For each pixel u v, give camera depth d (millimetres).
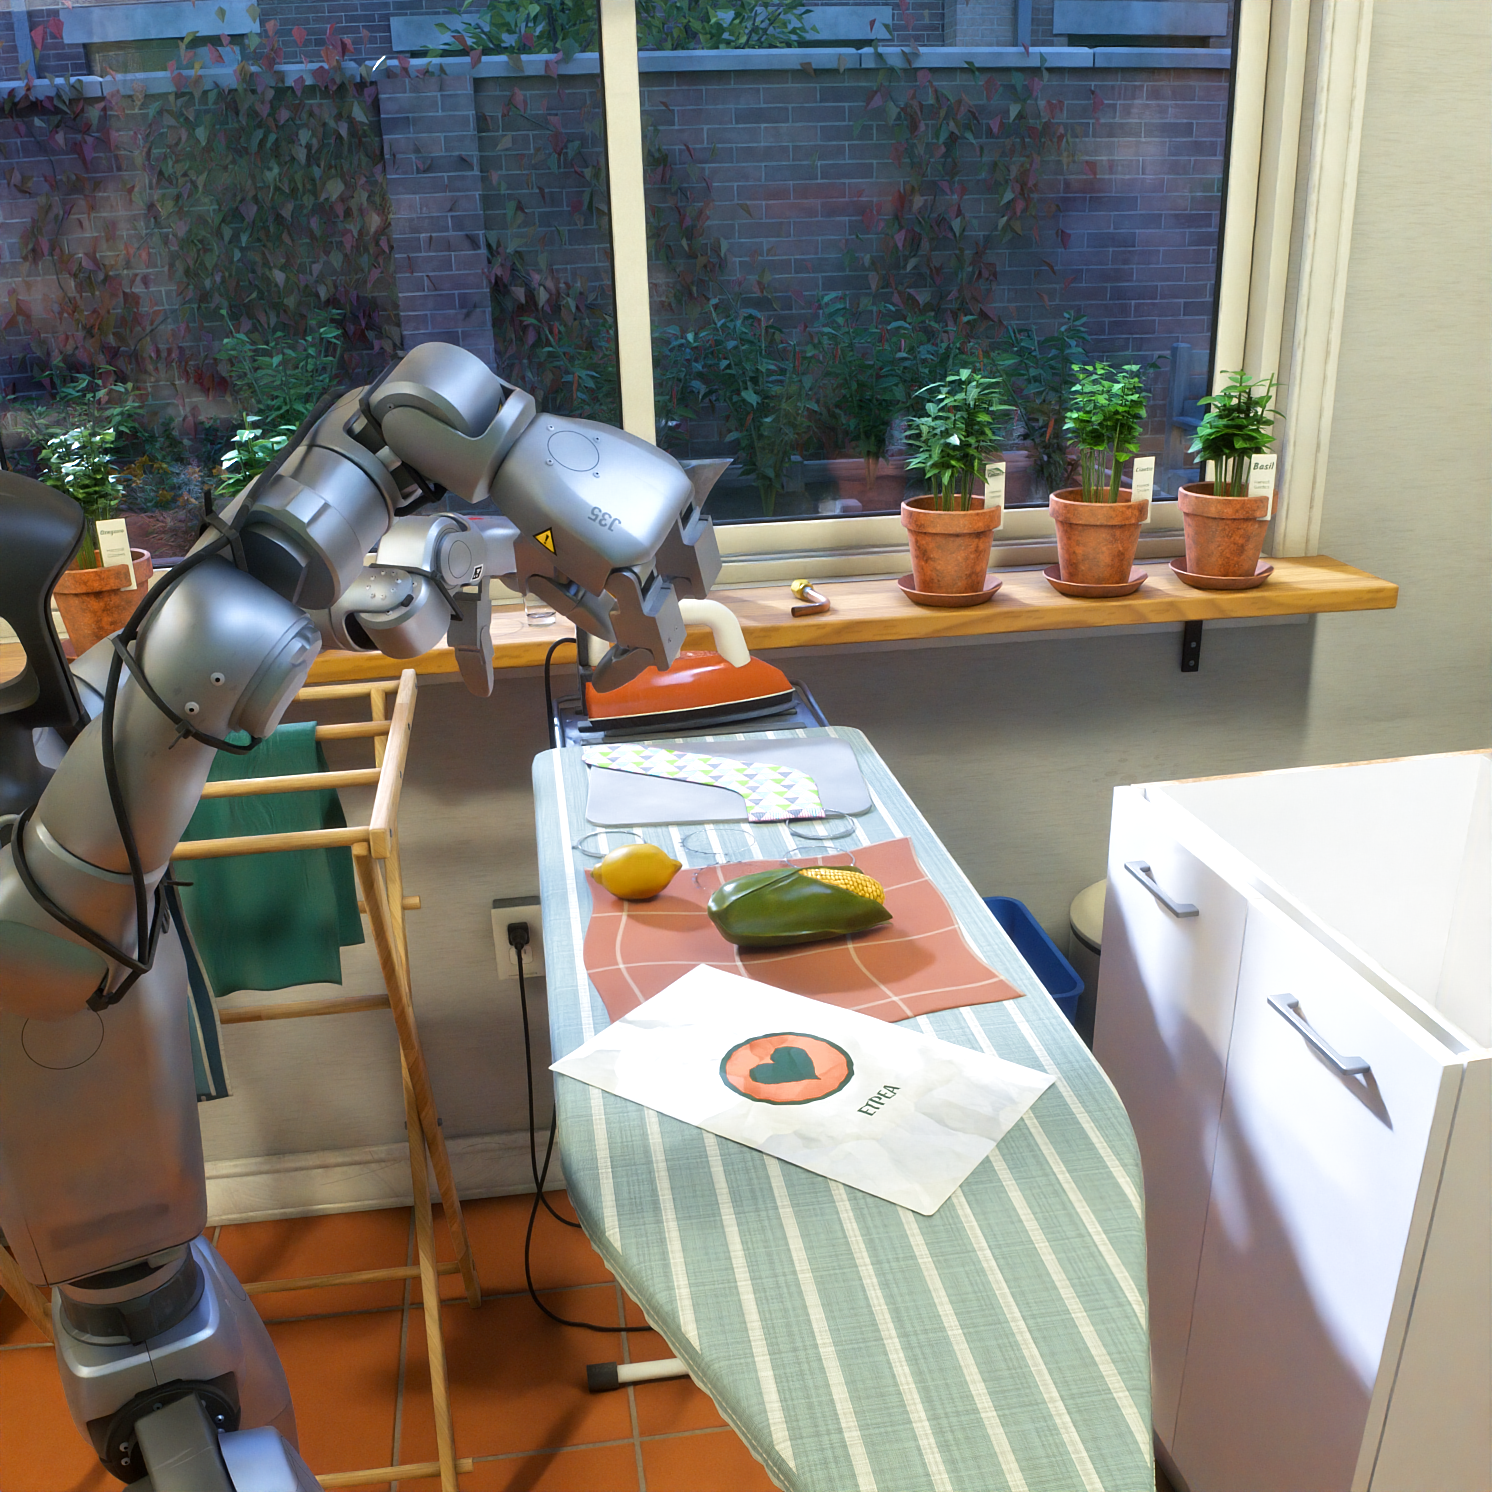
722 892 1131
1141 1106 1631
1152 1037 1585
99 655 969
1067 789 2175
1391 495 2062
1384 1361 1199
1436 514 2084
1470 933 1736
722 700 1679
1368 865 1713
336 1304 2069
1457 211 1910
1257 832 1664
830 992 1084
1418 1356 1205
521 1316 2038
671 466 716
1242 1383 1449
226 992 1622
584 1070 993
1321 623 2127
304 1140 2223
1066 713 2125
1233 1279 1449
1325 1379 1288
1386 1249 1176
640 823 1389
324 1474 1780
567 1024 1054
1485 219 1920
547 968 1148
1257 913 1334
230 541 639
